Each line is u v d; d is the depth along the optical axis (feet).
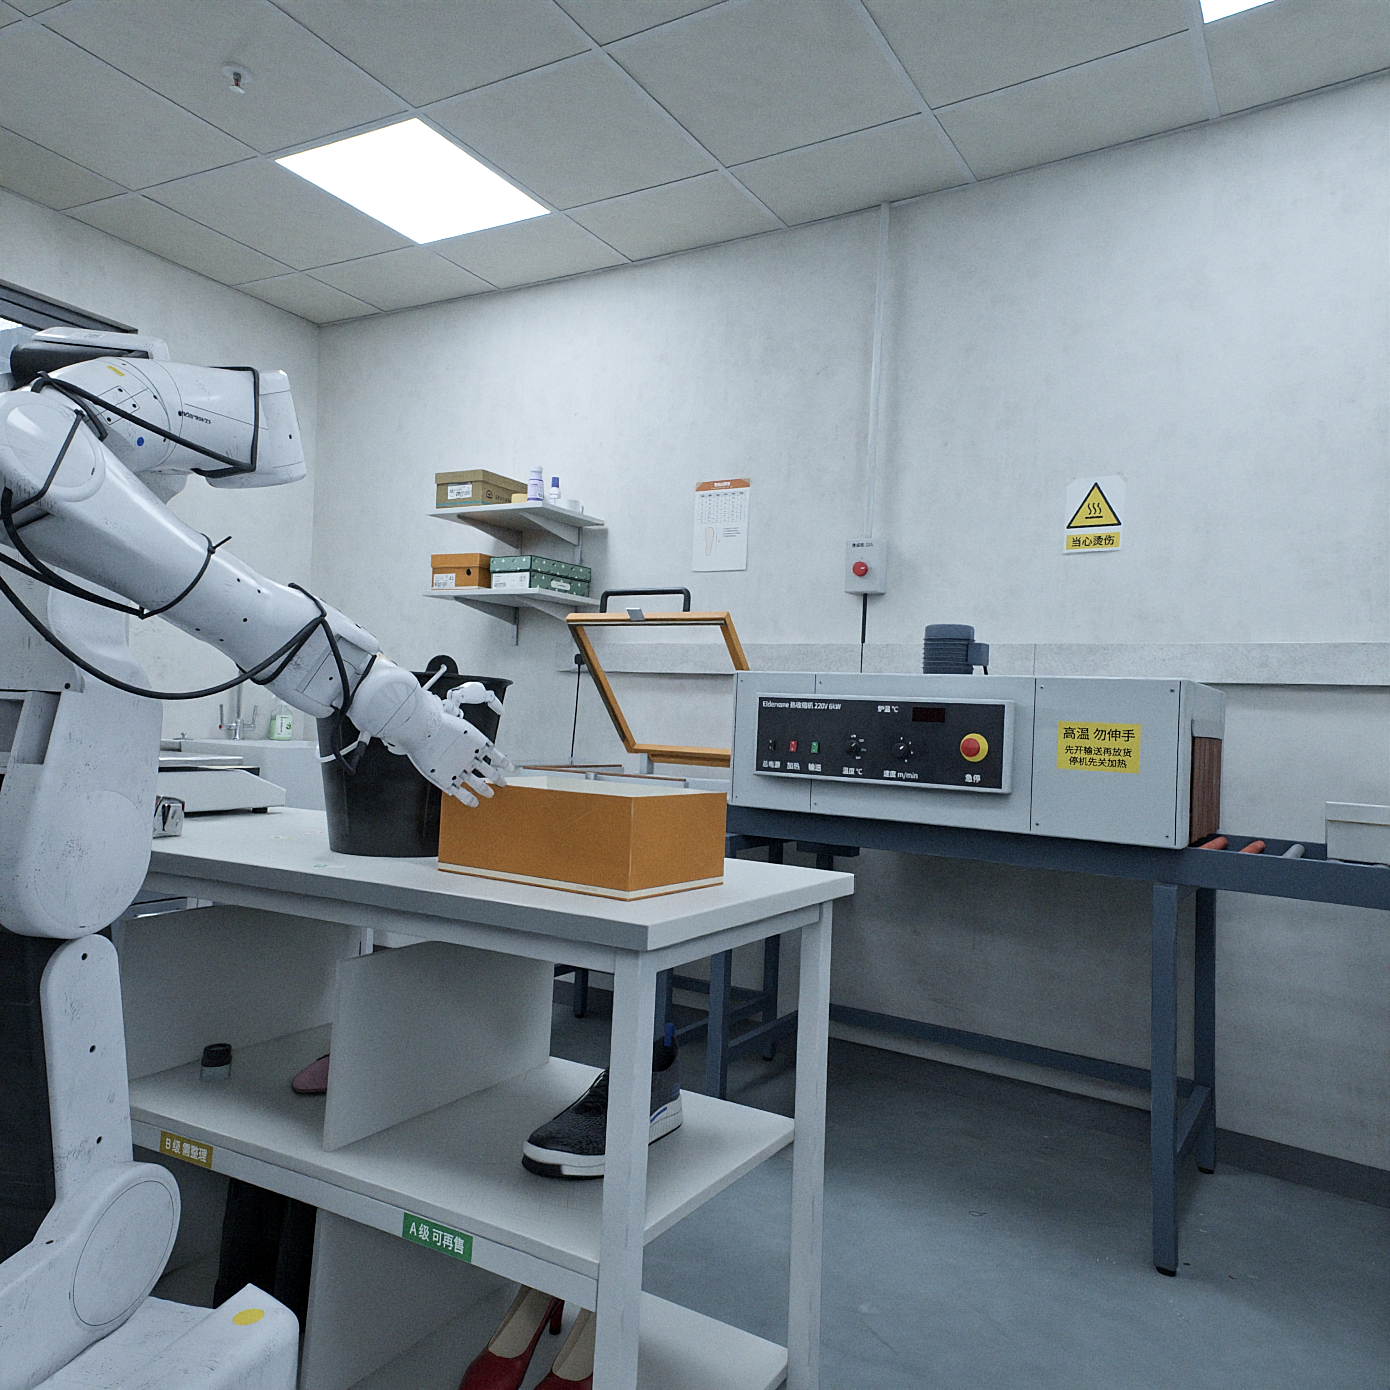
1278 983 9.111
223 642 3.348
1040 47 8.671
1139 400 9.816
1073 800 7.669
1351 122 9.158
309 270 13.522
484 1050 5.638
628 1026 3.937
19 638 3.744
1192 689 7.546
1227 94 9.278
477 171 10.823
